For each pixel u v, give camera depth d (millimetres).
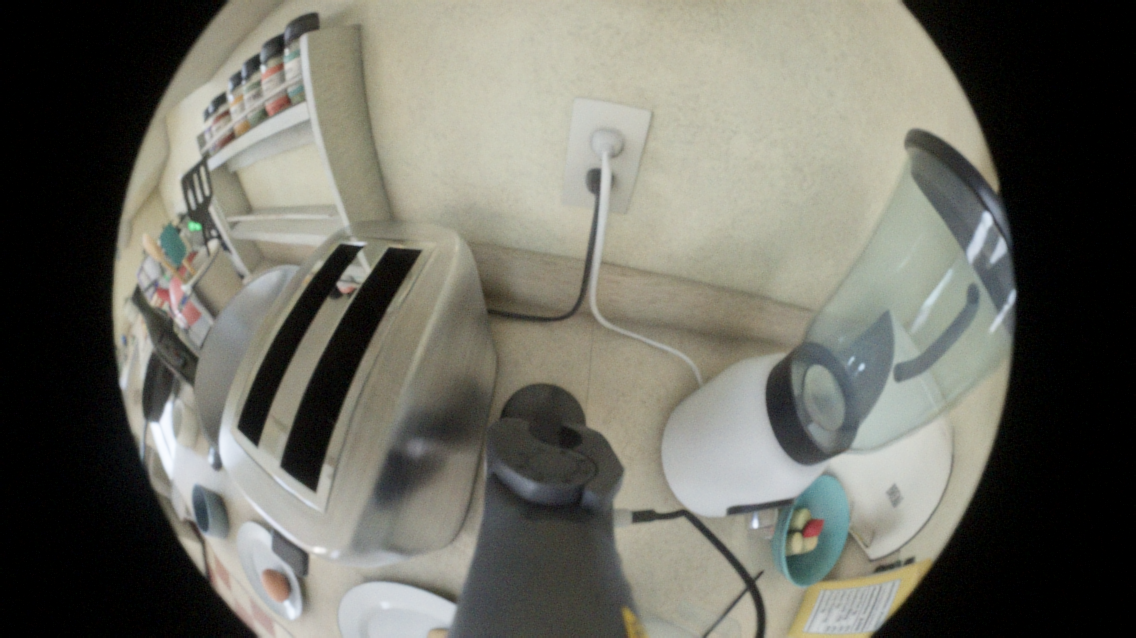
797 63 119
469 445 212
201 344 219
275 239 267
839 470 192
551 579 54
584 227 308
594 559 67
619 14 136
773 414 157
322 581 106
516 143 240
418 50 162
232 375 185
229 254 314
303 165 251
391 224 197
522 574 56
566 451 136
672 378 346
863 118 120
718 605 145
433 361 143
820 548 144
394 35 144
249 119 122
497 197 291
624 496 246
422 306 149
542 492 100
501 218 312
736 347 388
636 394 328
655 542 211
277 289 255
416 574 160
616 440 288
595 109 203
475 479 236
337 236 183
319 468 103
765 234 269
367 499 80
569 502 101
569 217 301
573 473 113
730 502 172
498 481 114
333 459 85
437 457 144
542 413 294
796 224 247
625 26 144
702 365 362
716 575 175
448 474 161
